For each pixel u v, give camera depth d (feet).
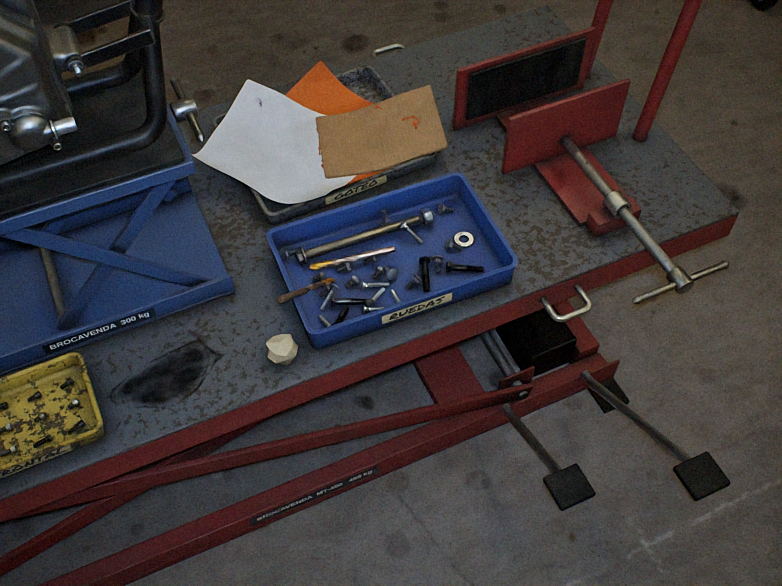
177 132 3.692
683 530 5.423
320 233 4.484
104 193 3.515
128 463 3.906
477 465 5.700
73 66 3.283
